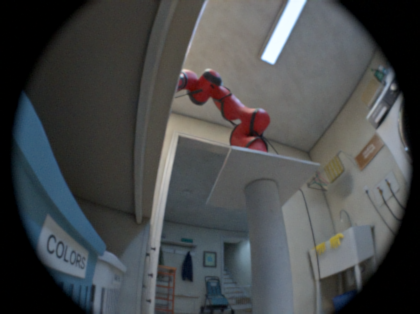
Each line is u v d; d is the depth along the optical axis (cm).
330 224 178.2
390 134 65.8
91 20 21.7
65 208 12.2
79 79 31.4
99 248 23.1
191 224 461.3
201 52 165.7
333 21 118.1
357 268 81.5
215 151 211.7
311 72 172.6
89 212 69.4
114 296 37.0
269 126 233.5
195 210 400.8
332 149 214.3
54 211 11.2
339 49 142.6
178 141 201.2
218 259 419.6
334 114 211.2
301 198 192.2
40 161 7.8
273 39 145.7
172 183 326.8
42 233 8.6
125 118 40.6
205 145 205.2
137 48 28.5
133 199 68.4
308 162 56.6
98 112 38.8
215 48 162.4
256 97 203.5
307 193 201.6
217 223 453.3
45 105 34.7
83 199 72.0
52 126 40.6
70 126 41.3
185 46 29.0
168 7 19.9
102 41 26.0
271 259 42.6
